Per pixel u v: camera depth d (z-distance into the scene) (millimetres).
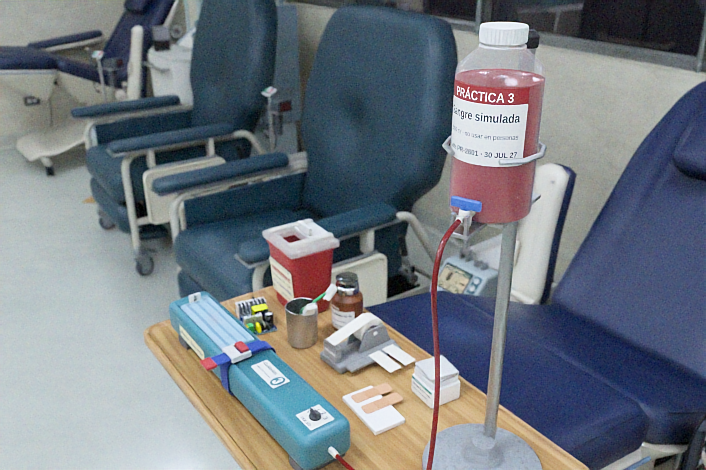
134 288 3300
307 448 941
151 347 1280
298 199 2984
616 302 1859
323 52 2768
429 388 1106
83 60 5431
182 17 5764
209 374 1201
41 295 3245
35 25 5150
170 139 3160
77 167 4904
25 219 4065
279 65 4276
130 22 5052
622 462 1253
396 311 1541
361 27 2574
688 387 1577
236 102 3397
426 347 1395
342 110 2690
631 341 1799
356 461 1007
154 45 4151
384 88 2465
